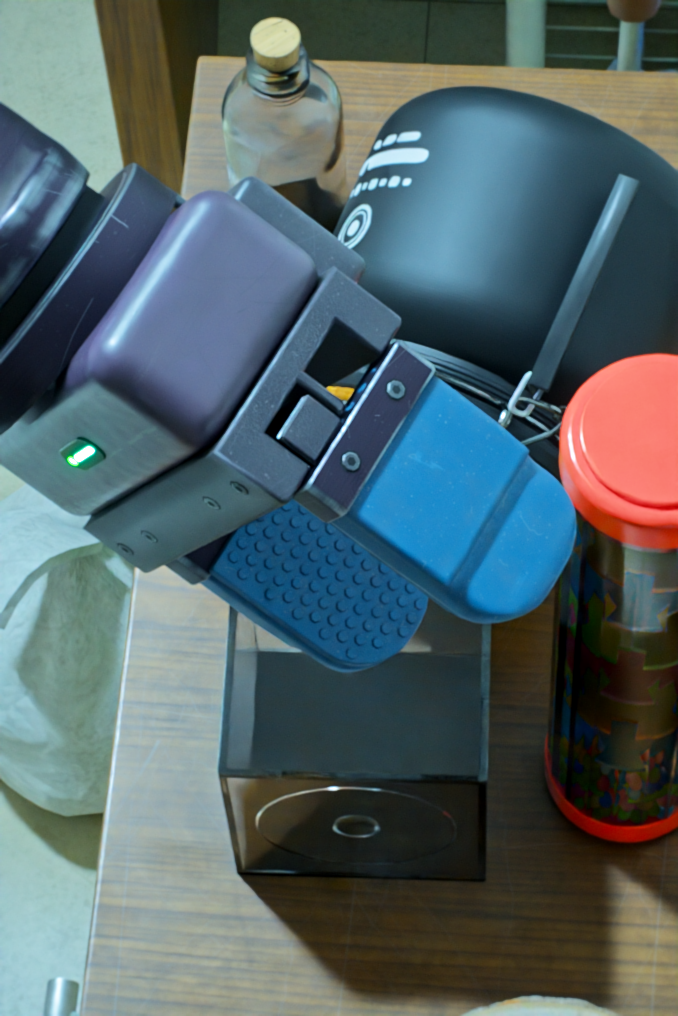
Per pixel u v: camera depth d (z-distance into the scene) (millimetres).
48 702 1777
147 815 911
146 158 1892
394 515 642
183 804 913
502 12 2213
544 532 657
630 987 878
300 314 646
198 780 916
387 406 644
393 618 728
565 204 874
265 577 717
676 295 897
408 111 908
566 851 900
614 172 879
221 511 656
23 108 2188
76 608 1761
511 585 652
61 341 641
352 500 637
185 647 939
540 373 851
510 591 651
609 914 889
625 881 894
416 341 877
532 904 892
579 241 873
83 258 640
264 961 887
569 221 873
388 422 644
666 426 730
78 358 637
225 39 2211
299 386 641
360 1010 878
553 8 2212
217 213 640
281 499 634
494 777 913
